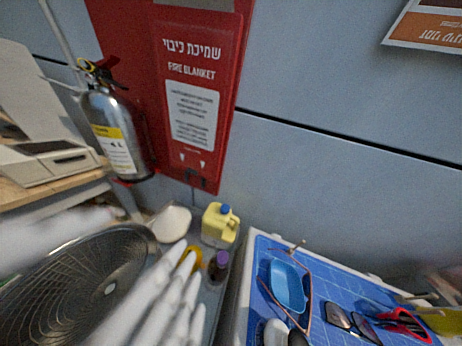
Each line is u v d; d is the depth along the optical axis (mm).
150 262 438
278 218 580
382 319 279
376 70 246
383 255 494
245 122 388
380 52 233
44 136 530
